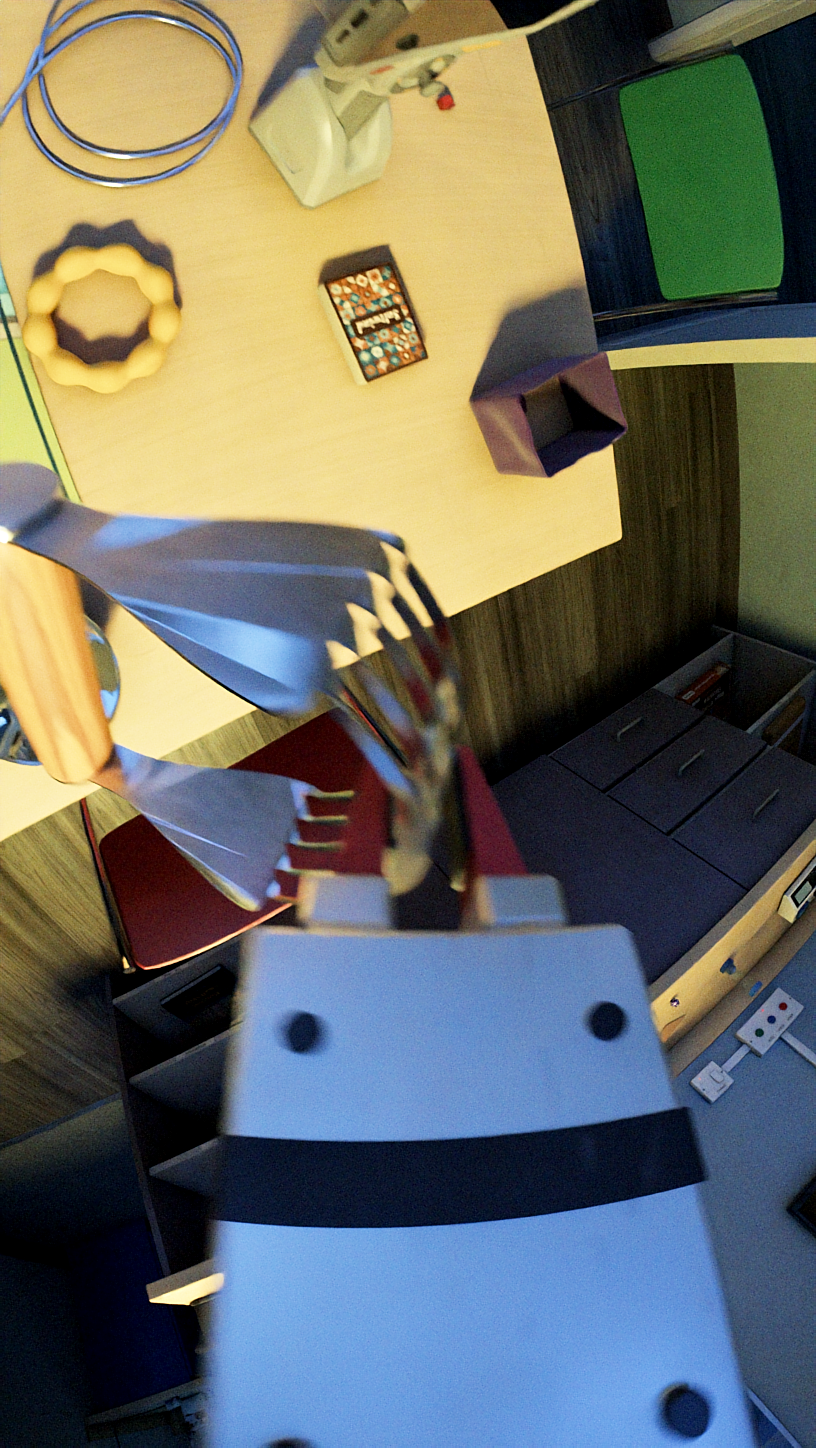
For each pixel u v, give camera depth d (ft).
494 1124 0.192
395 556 1.574
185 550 0.304
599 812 4.712
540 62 2.876
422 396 1.410
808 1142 3.072
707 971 3.483
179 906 1.739
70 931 4.075
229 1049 3.849
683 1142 0.181
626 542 5.480
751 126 1.405
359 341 1.217
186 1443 4.244
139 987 4.239
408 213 1.158
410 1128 0.189
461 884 0.394
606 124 3.379
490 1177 0.172
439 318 1.332
